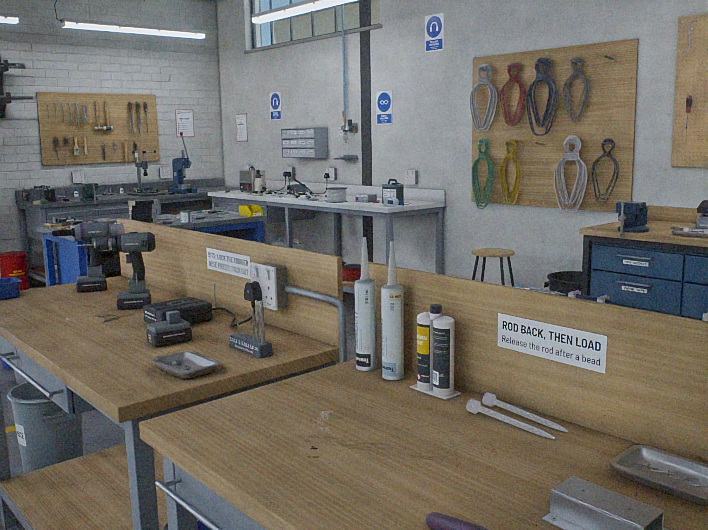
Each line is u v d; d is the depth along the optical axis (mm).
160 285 2577
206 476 1154
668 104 4334
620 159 4605
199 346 1842
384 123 6263
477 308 1445
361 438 1258
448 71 5636
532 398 1367
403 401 1432
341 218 6891
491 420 1327
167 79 7829
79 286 2524
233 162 8267
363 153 6517
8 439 3392
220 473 1133
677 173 4347
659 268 3758
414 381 1549
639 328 1180
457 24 5506
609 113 4621
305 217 7045
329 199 5985
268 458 1184
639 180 4542
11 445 3323
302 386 1530
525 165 5176
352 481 1099
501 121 5287
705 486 1041
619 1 4484
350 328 5321
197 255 2331
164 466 1367
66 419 2812
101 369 1665
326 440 1252
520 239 5316
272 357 1739
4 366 4470
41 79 6925
